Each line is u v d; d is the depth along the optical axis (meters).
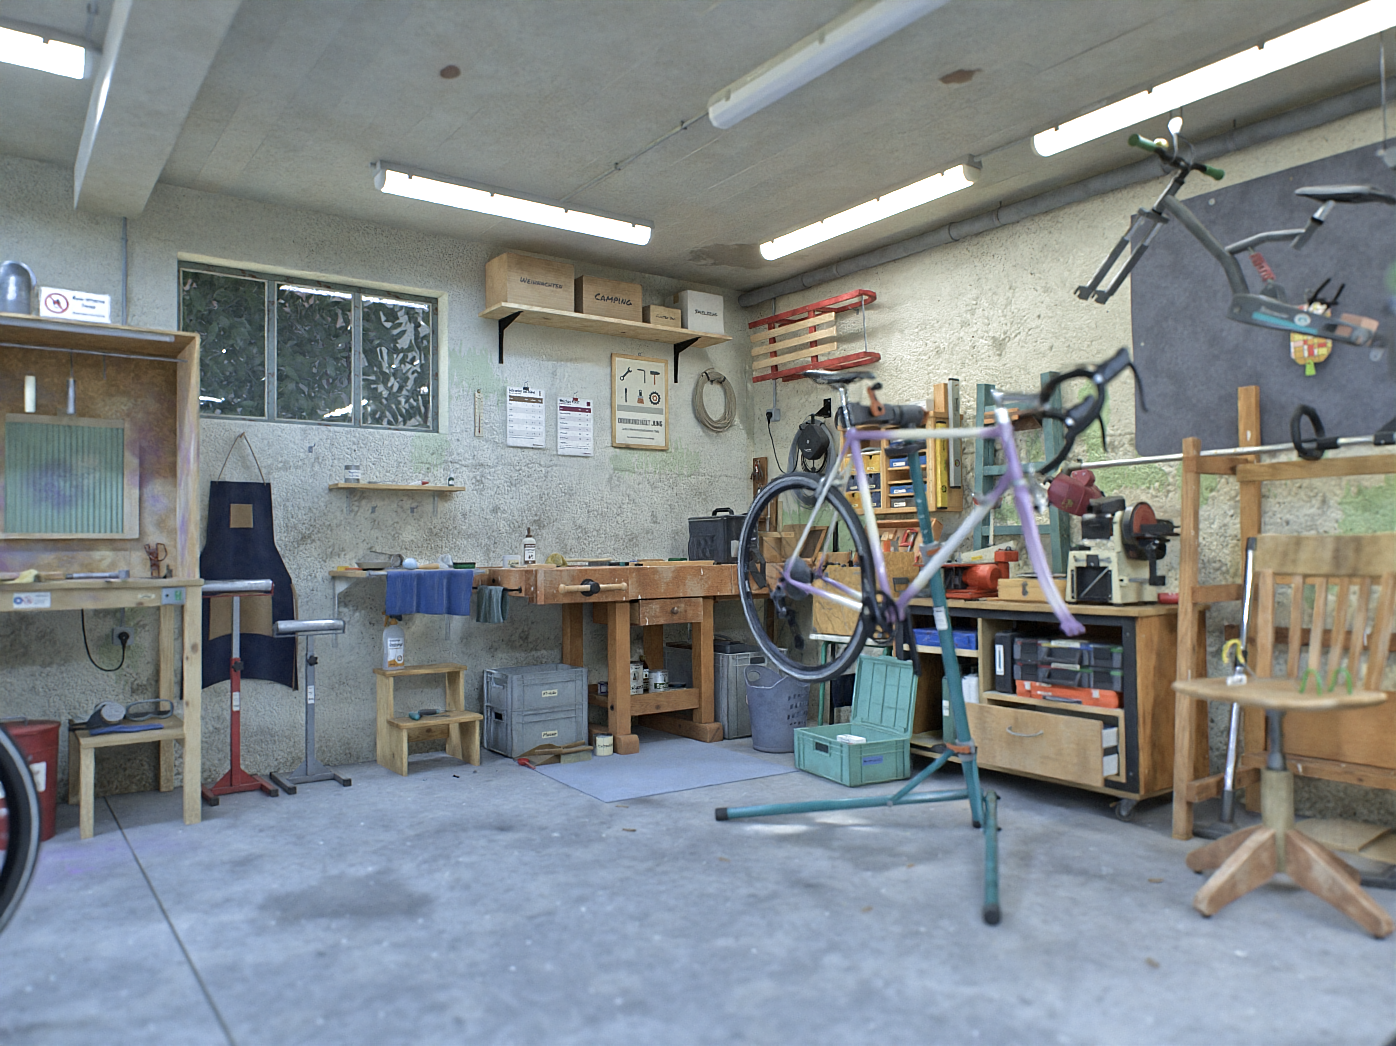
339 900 2.658
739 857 2.993
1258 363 3.519
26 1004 2.059
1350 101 3.196
